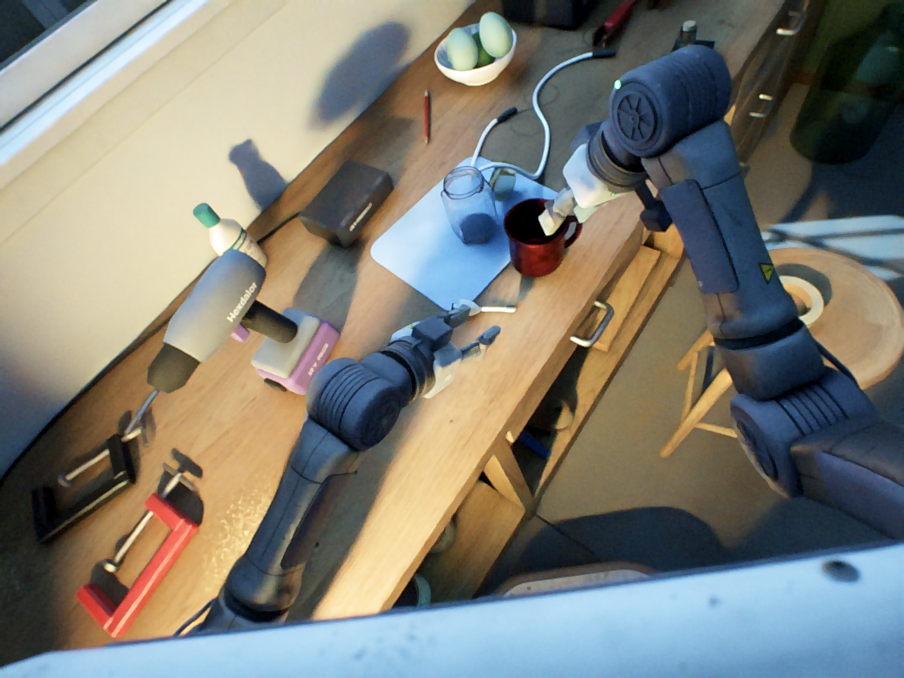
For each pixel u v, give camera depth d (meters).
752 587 0.087
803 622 0.079
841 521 1.220
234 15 0.735
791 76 1.661
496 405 0.626
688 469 1.363
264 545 0.441
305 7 0.832
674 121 0.359
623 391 1.515
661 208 0.468
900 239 1.552
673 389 1.483
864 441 0.316
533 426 1.337
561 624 0.089
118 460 0.690
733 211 0.380
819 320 0.868
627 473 1.395
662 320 1.602
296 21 0.831
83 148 0.656
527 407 0.755
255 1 0.750
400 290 0.754
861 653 0.075
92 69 0.649
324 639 0.099
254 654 0.099
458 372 0.662
